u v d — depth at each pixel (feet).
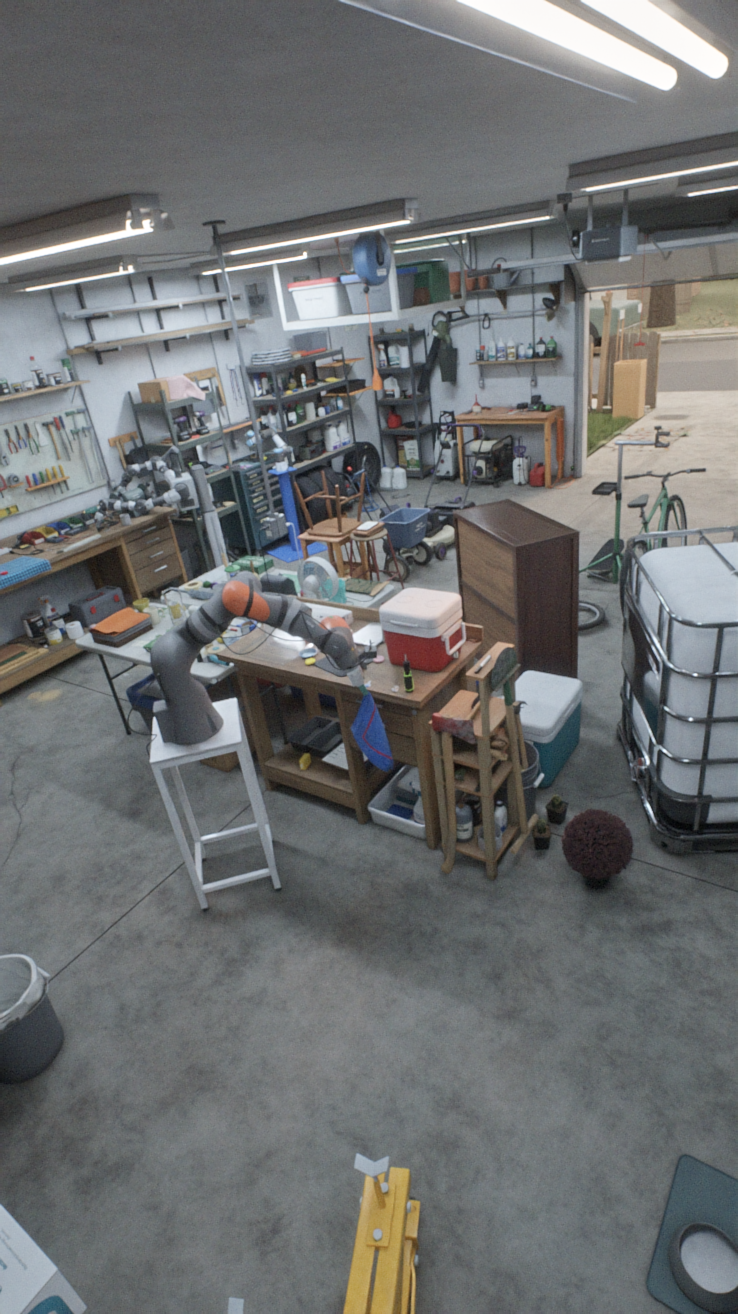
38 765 14.796
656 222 23.483
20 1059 8.465
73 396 19.329
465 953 9.527
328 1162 7.462
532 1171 7.168
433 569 21.897
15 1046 8.350
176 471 18.885
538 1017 8.606
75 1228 7.200
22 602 19.367
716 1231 6.544
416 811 11.580
